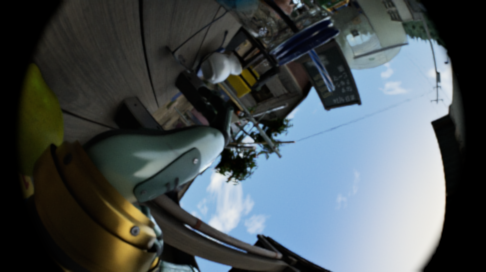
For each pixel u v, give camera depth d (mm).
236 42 1901
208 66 285
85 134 112
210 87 6281
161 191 51
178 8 94
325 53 766
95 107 107
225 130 103
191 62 292
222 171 4107
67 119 58
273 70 1766
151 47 128
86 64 50
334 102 1028
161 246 86
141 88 200
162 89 296
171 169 52
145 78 185
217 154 89
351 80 758
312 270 661
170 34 134
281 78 4685
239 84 4840
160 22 97
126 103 173
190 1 94
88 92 77
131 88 169
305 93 4723
